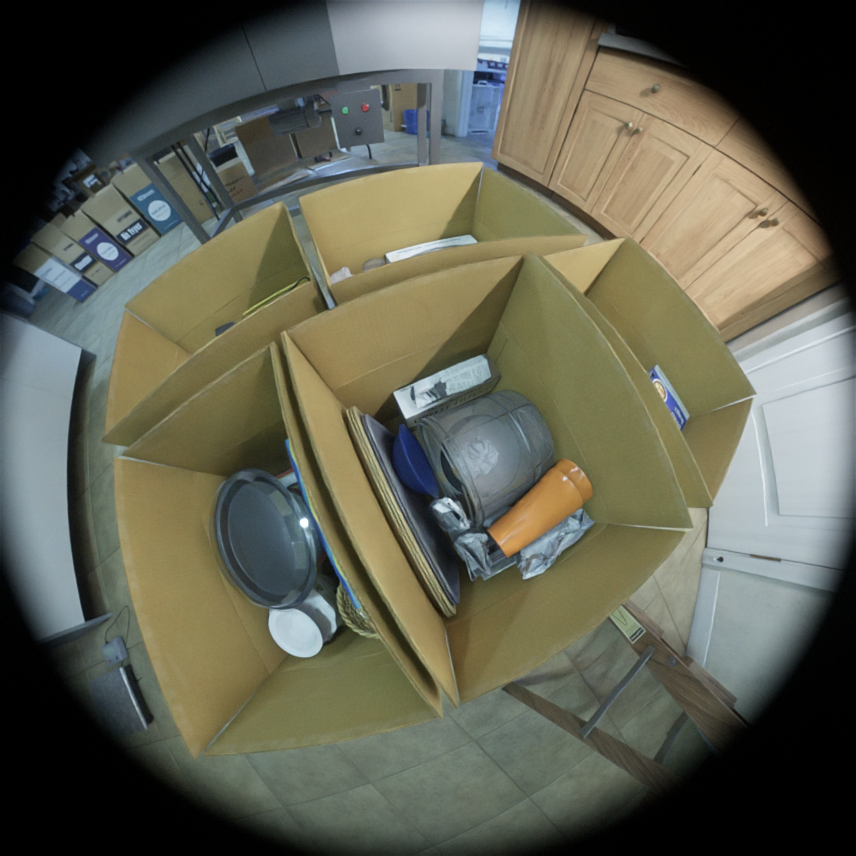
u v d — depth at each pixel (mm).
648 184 613
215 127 1492
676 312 347
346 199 394
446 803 349
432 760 416
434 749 431
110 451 696
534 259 296
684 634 501
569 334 315
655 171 549
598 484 377
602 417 319
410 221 521
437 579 374
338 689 226
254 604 371
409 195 442
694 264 663
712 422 327
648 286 378
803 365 325
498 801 345
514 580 388
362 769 396
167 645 165
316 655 340
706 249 578
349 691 219
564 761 387
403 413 552
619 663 500
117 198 790
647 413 231
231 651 247
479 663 209
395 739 445
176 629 190
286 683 250
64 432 585
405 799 355
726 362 286
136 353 315
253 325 266
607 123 548
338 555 197
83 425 733
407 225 531
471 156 1415
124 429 226
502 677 171
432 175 403
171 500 300
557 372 383
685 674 204
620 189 740
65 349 659
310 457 248
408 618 203
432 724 467
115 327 937
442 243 608
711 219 490
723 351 284
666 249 746
